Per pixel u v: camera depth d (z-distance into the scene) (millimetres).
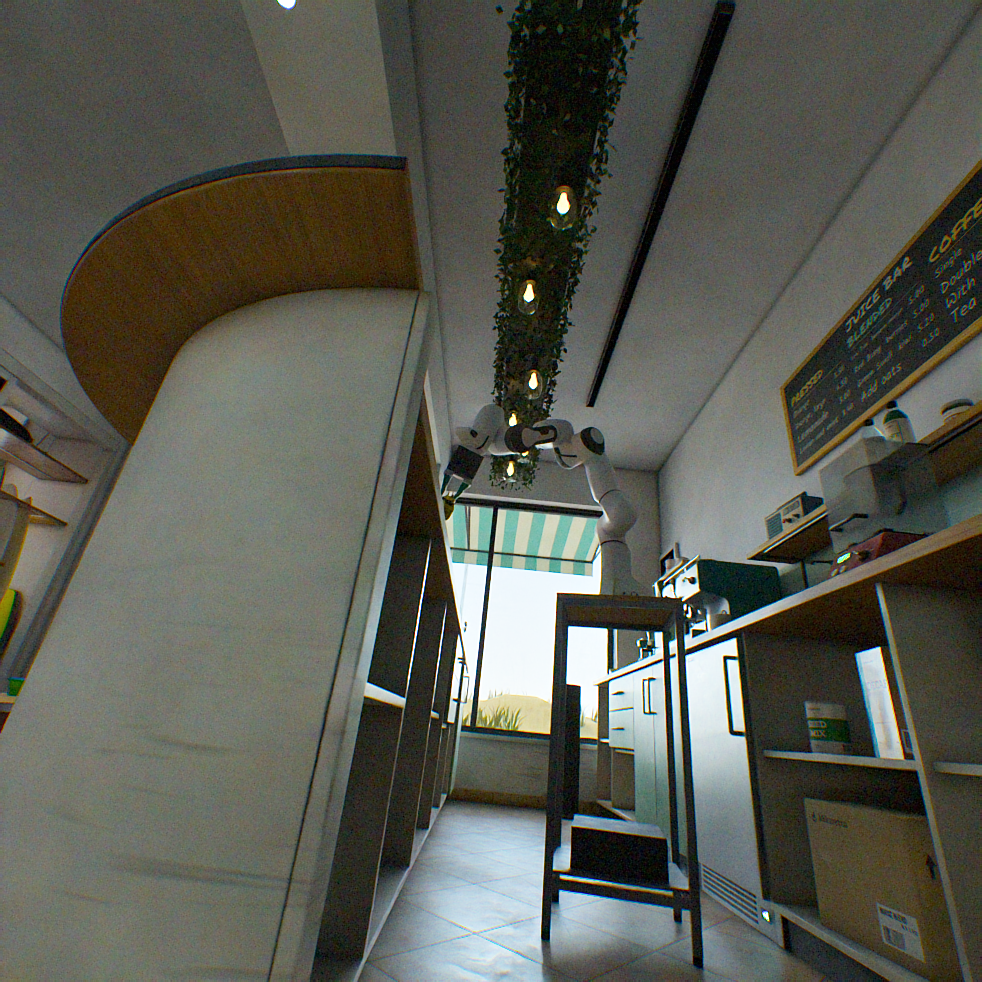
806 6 1778
